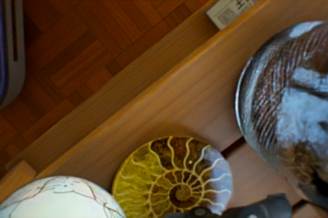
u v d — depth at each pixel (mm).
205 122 232
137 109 228
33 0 755
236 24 221
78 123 615
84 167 233
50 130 615
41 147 620
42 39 774
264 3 219
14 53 676
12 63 667
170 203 228
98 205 187
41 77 791
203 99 229
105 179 236
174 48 598
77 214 177
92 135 234
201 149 222
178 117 230
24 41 772
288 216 164
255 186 245
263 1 221
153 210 229
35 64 784
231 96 230
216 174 226
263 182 244
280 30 223
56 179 197
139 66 601
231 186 229
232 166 240
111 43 786
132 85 607
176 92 227
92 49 786
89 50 786
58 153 624
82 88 803
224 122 233
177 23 786
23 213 173
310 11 221
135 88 609
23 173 589
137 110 228
